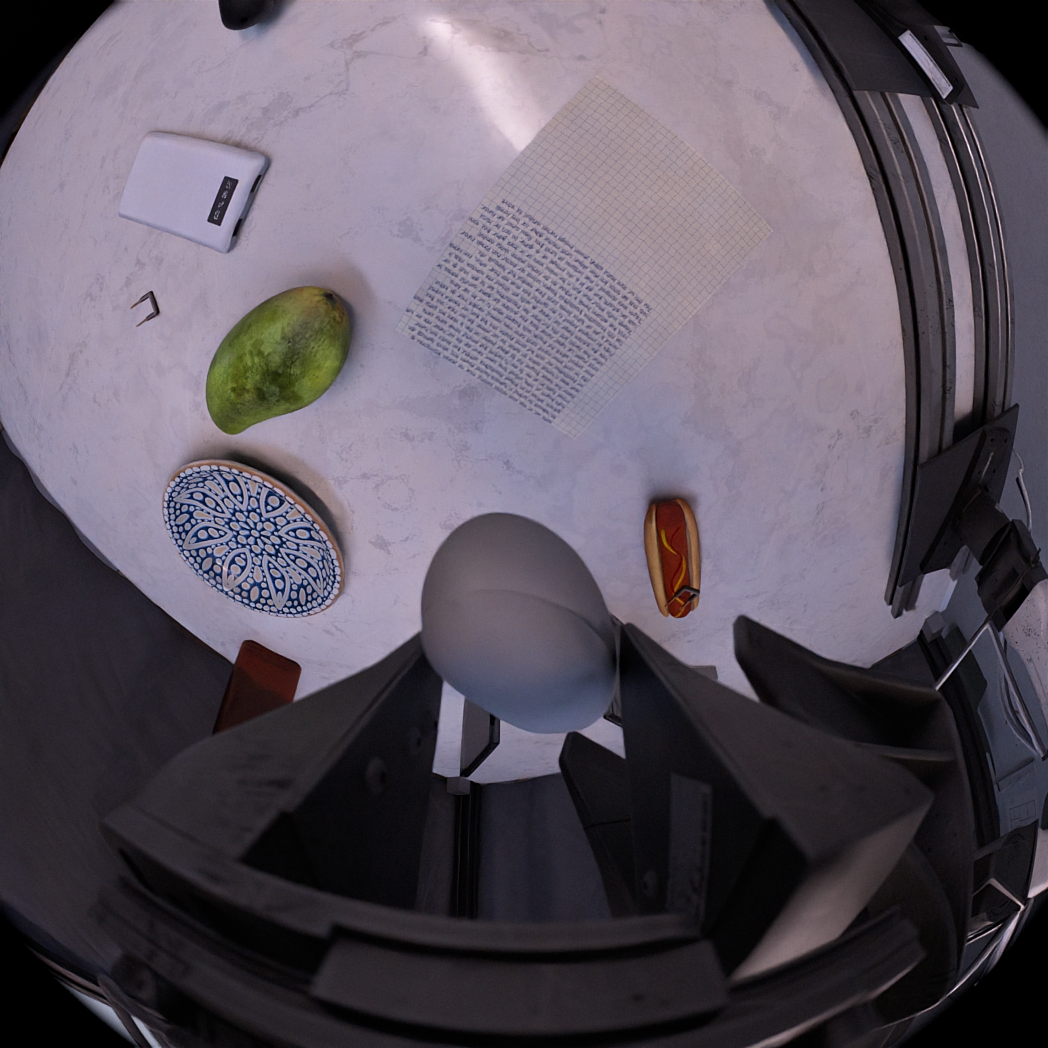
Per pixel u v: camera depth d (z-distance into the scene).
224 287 0.229
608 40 0.132
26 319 0.184
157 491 0.343
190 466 0.290
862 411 0.291
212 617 0.482
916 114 0.097
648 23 0.118
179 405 0.285
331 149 0.178
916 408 0.265
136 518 0.367
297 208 0.201
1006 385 0.206
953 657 1.434
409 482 0.344
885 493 0.349
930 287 0.174
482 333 0.266
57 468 0.313
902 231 0.169
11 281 0.144
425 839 0.744
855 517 0.370
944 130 0.086
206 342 0.254
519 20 0.124
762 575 0.423
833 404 0.290
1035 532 0.732
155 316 0.231
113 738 0.322
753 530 0.380
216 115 0.138
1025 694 0.747
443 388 0.292
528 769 0.821
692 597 0.388
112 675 0.363
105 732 0.313
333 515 0.366
